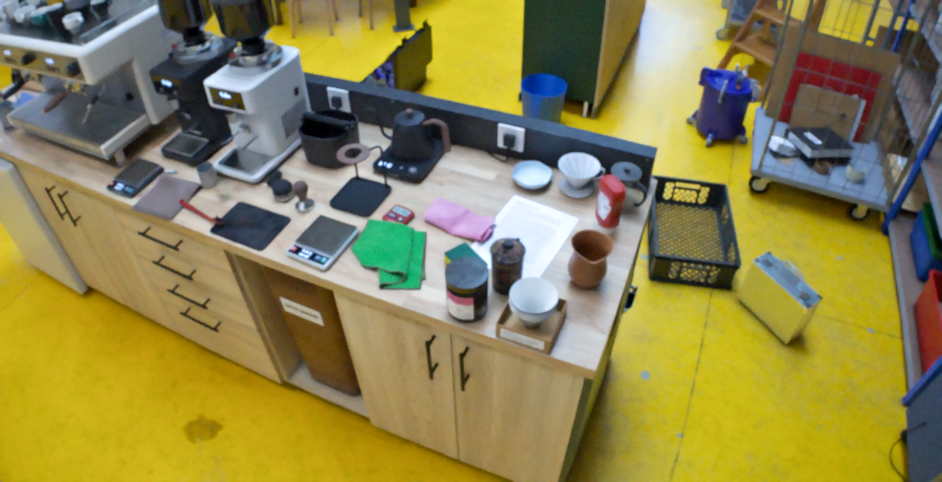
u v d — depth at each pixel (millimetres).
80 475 1963
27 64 1731
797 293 2291
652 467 2028
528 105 3471
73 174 1890
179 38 1943
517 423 1636
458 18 4963
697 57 4430
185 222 1688
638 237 1616
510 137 1804
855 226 2962
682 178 3009
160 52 1882
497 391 1564
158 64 1808
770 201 3126
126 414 2181
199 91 1798
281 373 2183
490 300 1459
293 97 1851
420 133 1794
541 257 1564
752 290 2495
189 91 1767
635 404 2230
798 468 1974
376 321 1585
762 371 2312
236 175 1810
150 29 1810
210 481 1988
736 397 2227
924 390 2026
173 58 1805
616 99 3928
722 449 2062
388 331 1593
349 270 1539
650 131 3638
